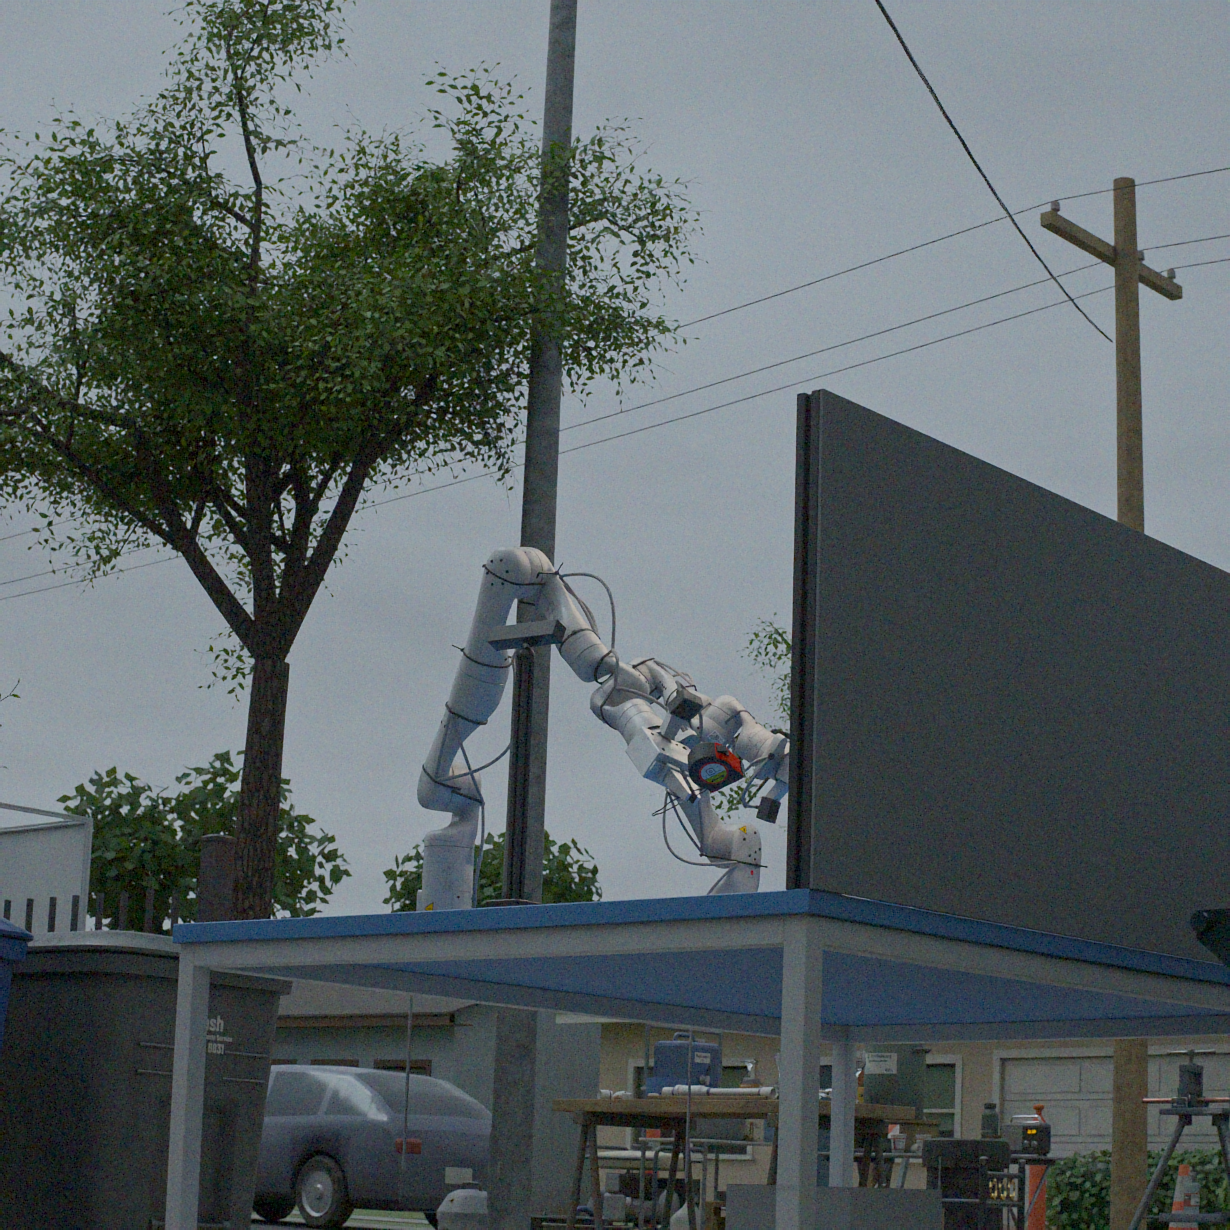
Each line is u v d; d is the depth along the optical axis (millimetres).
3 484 10840
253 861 9981
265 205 9960
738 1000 4782
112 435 11086
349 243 10513
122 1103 5406
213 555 11782
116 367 9650
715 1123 11469
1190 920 3709
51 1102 5489
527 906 3567
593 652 4298
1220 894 4120
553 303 9729
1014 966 3628
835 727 3319
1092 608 3885
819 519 3348
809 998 3238
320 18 10009
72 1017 5471
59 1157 5449
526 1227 9363
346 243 10710
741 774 3962
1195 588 4166
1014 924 3610
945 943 3495
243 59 9662
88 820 9708
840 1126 5369
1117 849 3866
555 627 3680
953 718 3543
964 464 3641
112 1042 5419
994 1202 6617
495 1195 9362
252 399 9793
